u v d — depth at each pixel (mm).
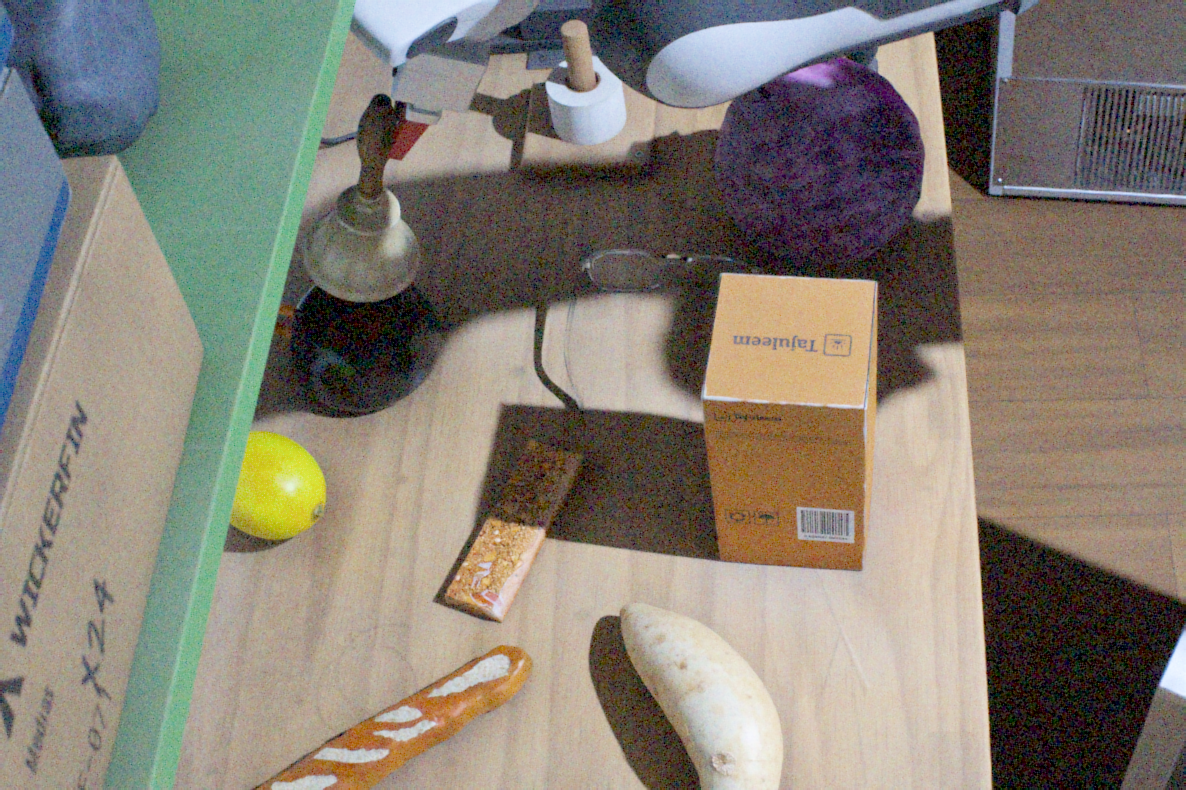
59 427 508
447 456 1234
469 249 1358
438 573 1173
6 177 493
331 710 1116
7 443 482
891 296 1274
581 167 1380
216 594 1185
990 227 2437
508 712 1100
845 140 1179
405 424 1257
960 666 1078
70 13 647
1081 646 2007
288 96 726
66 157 688
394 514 1209
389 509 1212
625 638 1090
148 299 581
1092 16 2149
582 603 1144
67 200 539
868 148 1185
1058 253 2391
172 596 574
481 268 1344
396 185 1414
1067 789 1896
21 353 500
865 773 1041
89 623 524
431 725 1074
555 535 1181
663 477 1199
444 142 1439
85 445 527
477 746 1087
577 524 1184
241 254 670
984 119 2575
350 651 1143
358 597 1169
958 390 1213
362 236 1100
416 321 1245
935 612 1105
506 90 1470
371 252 1113
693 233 1338
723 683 1022
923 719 1059
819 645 1102
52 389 503
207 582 587
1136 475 2146
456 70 915
